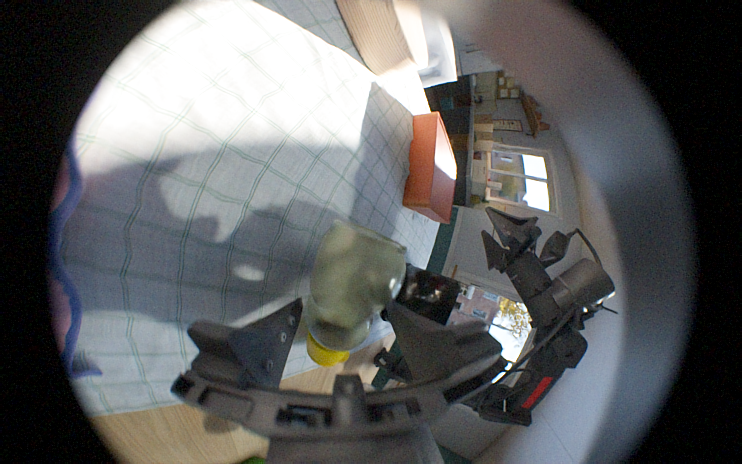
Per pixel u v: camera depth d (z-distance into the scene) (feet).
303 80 0.170
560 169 2.572
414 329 0.265
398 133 0.543
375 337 1.041
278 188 0.274
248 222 0.242
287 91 0.165
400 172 0.659
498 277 4.094
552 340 0.272
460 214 5.389
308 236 0.392
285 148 0.242
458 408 3.300
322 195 0.383
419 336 0.247
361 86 0.288
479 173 3.791
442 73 1.000
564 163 2.401
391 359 1.176
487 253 0.726
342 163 0.391
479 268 4.604
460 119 4.022
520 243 0.360
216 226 0.184
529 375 0.371
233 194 0.194
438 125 0.557
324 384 0.672
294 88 0.170
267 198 0.261
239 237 0.234
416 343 0.253
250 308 0.286
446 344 0.178
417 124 0.584
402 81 0.404
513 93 3.298
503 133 4.323
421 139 0.600
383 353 1.245
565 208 2.552
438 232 5.833
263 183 0.240
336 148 0.351
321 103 0.241
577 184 2.067
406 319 0.296
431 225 1.346
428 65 0.894
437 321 0.656
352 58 0.202
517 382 0.464
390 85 0.369
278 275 0.343
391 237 0.773
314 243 0.416
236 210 0.211
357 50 0.186
